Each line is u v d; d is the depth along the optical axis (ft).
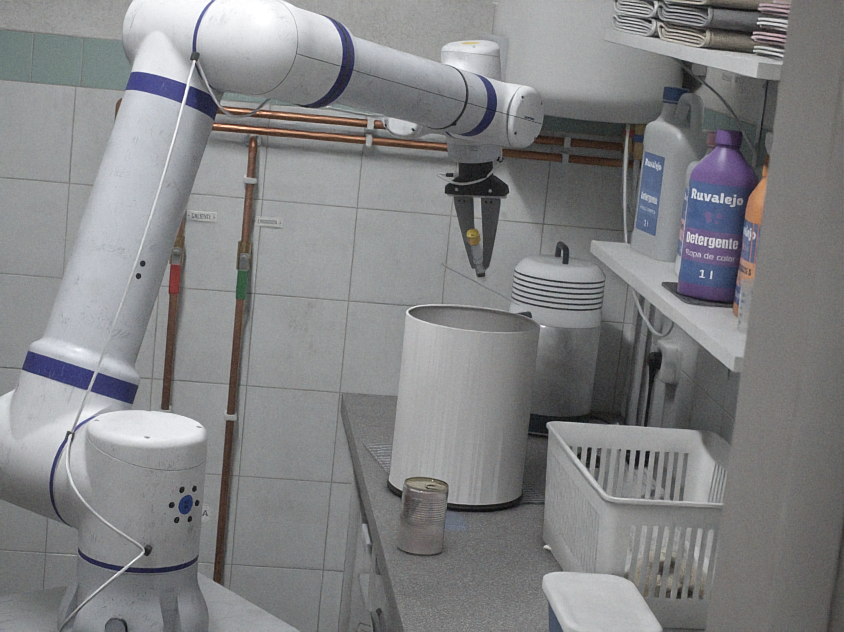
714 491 10.780
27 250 12.609
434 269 12.942
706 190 8.955
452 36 12.645
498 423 10.441
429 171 12.805
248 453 13.050
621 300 13.132
